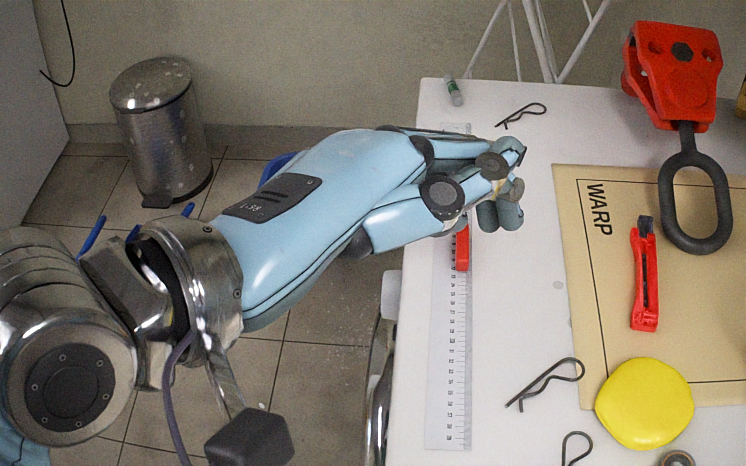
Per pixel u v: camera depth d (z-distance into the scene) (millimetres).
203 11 1752
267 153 2049
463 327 554
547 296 581
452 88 792
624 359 530
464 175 331
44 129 1868
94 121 2037
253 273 266
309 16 1761
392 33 1791
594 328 553
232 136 2053
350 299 1642
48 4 1711
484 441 478
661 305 572
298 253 275
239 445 187
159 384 241
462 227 434
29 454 200
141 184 1845
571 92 814
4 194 1645
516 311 568
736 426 479
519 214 407
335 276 1695
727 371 517
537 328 555
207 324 247
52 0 1702
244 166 2003
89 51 1842
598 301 575
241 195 1908
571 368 526
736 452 461
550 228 642
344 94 1940
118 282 240
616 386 495
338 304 1630
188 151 1802
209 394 1427
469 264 605
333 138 342
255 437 191
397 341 547
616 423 474
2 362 176
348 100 1955
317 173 309
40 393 189
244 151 2056
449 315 563
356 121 2008
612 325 555
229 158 2030
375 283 1681
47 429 196
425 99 795
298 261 275
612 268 603
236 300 259
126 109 1623
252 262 268
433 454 470
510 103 793
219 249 260
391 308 649
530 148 731
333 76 1897
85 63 1873
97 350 205
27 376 184
